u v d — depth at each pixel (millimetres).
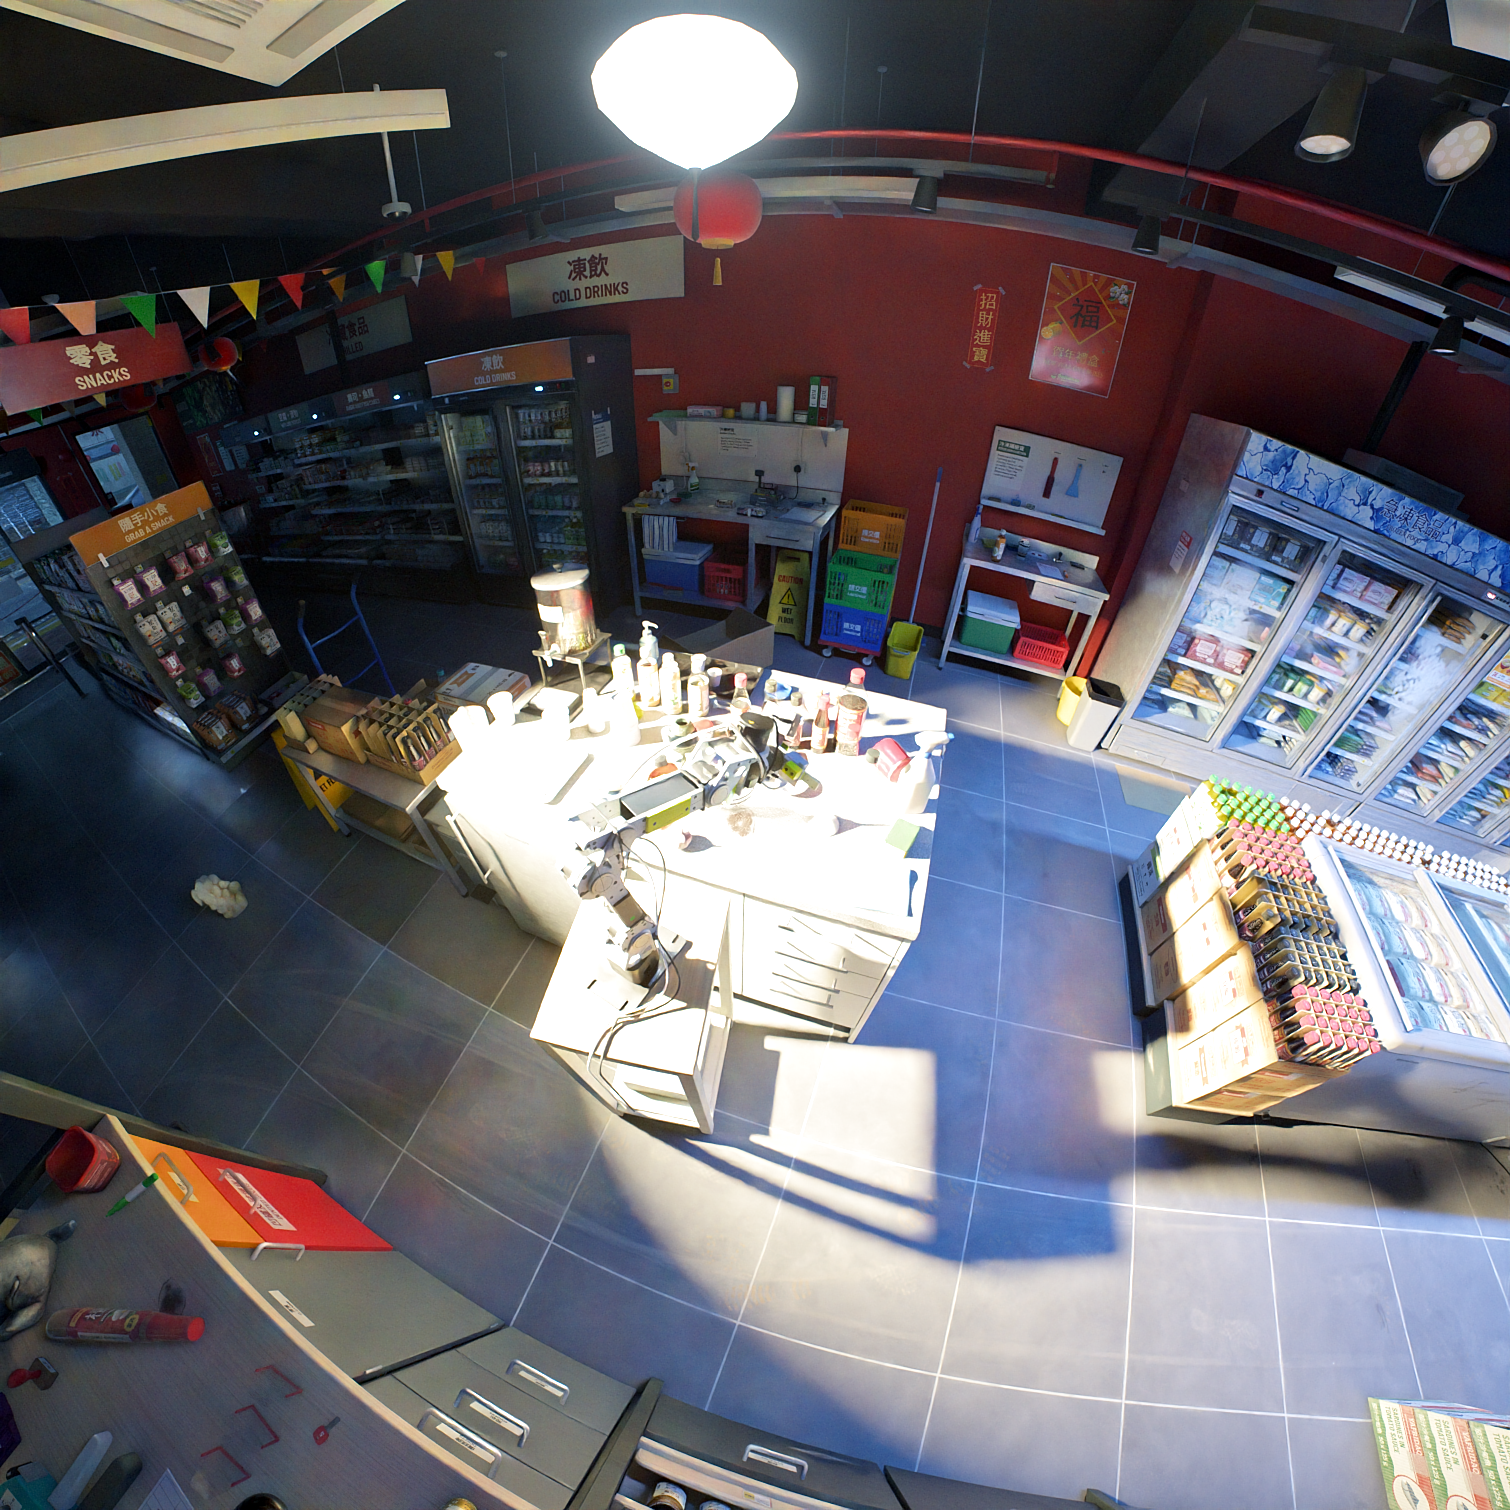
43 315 1700
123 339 1238
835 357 2752
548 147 1815
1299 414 1786
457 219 2264
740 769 882
